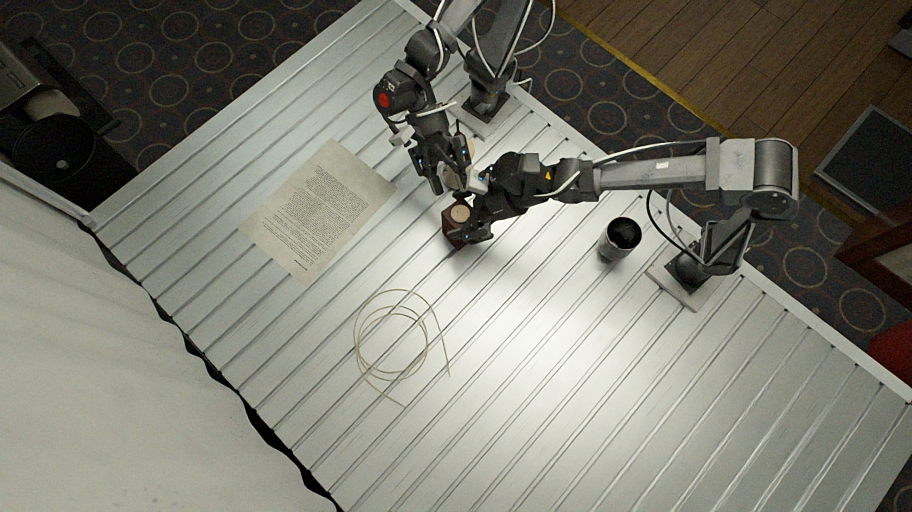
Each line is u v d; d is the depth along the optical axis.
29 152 1.714
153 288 1.095
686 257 1.041
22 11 2.205
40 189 1.008
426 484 0.977
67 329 0.681
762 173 0.696
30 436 0.466
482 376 1.040
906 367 1.589
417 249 1.125
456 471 0.984
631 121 2.053
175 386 0.800
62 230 1.016
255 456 0.857
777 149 0.701
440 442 1.000
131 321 0.896
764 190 0.686
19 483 0.400
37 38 2.126
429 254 1.121
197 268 1.109
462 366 1.046
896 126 1.983
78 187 1.693
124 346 0.792
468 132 1.218
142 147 2.006
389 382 1.036
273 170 1.190
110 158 1.753
